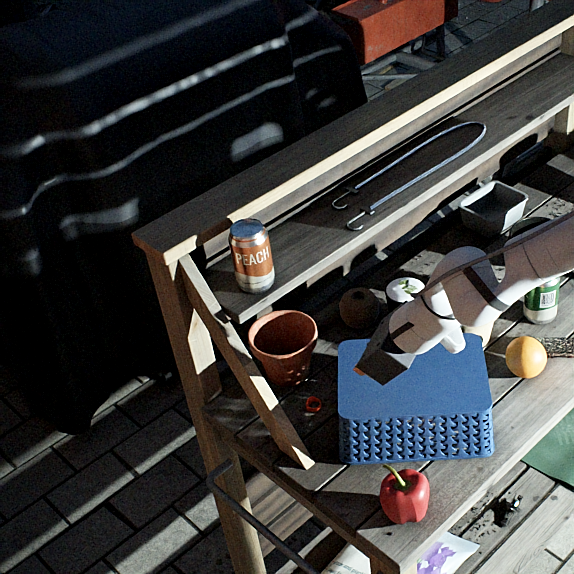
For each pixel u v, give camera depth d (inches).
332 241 63.81
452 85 70.68
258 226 57.71
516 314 71.29
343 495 58.86
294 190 65.55
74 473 107.91
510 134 73.50
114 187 94.20
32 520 102.91
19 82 88.98
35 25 93.12
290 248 63.49
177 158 100.14
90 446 110.98
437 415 57.92
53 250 95.36
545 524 85.56
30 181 89.60
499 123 74.98
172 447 109.97
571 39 82.82
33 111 89.03
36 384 102.36
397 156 72.01
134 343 109.08
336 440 62.48
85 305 101.10
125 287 102.96
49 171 92.28
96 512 103.30
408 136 72.78
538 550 83.45
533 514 86.51
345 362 61.94
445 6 160.68
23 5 169.71
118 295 103.92
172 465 107.76
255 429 63.75
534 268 43.98
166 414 114.26
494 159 83.97
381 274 78.44
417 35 158.46
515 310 71.67
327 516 58.88
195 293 58.63
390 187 68.64
